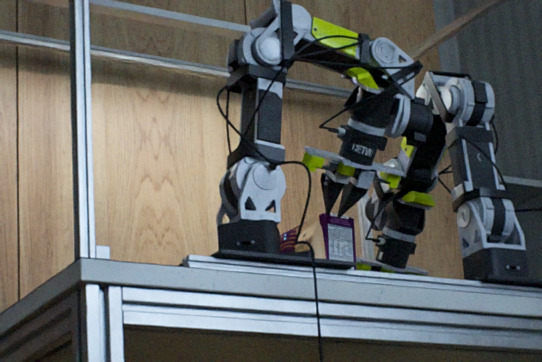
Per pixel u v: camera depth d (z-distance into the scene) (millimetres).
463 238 2132
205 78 3050
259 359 2138
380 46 2062
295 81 3048
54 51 2776
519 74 4017
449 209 3284
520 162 3972
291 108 3143
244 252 1762
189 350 2042
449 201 3292
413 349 1917
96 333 1636
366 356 2174
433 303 1900
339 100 3221
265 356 2120
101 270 1654
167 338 1958
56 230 2751
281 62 1971
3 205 2710
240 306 1750
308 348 2087
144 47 2995
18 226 2717
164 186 2909
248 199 1883
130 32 2989
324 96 3101
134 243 2830
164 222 2881
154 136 2936
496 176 2174
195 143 2982
